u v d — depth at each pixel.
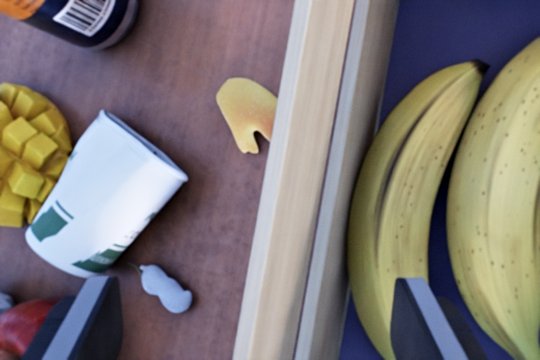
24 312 0.340
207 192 0.363
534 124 0.245
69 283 0.405
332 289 0.280
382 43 0.296
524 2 0.282
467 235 0.250
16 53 0.452
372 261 0.263
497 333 0.245
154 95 0.389
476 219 0.246
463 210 0.253
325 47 0.226
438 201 0.290
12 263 0.431
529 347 0.239
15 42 0.454
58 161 0.406
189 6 0.384
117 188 0.342
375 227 0.264
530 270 0.241
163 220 0.375
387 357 0.269
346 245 0.291
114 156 0.354
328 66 0.232
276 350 0.226
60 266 0.346
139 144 0.351
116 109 0.402
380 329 0.264
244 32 0.363
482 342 0.274
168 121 0.381
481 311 0.247
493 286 0.240
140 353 0.372
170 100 0.383
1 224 0.409
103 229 0.343
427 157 0.264
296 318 0.241
